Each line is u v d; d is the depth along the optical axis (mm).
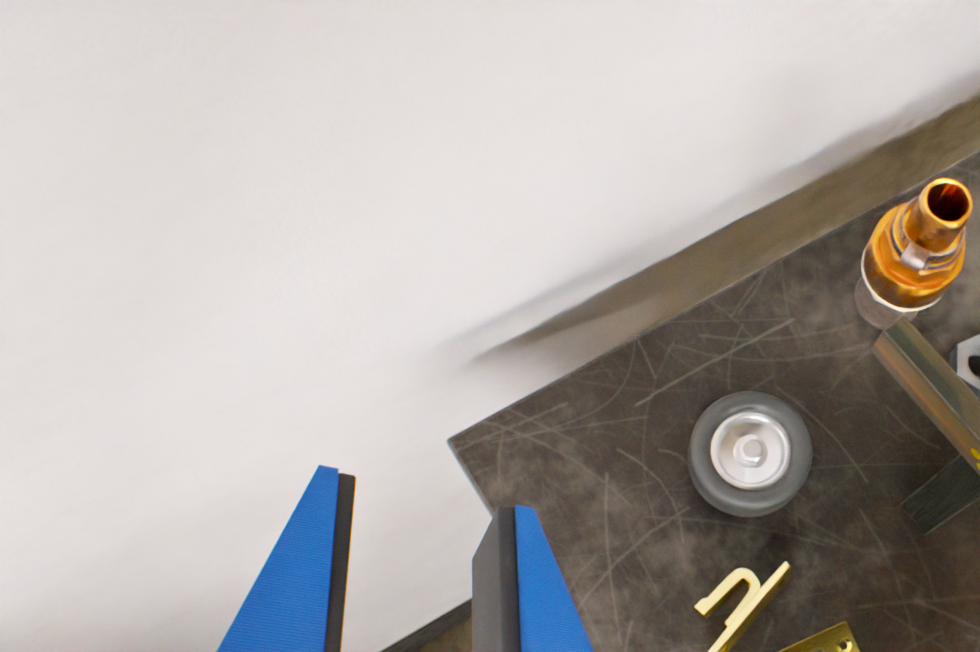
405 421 715
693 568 619
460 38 408
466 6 394
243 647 111
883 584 635
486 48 422
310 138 409
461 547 1105
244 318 493
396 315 576
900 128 764
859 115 699
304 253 475
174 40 332
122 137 355
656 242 692
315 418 631
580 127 514
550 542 609
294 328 526
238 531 717
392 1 371
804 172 732
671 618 611
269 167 410
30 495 522
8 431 465
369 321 564
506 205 539
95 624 717
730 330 655
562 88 476
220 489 642
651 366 642
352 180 448
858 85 657
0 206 351
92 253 396
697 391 643
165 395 513
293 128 399
